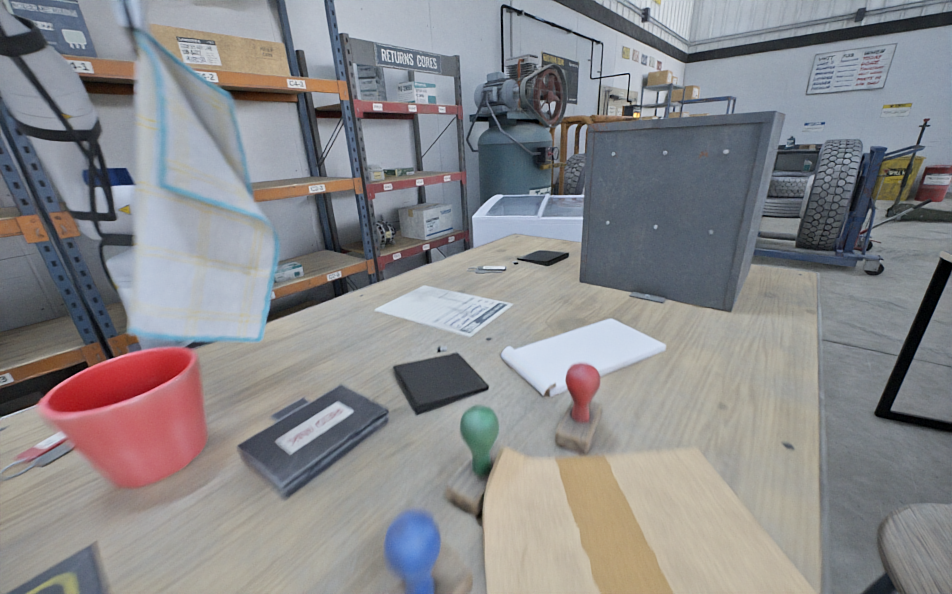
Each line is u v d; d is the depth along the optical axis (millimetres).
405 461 363
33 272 1565
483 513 293
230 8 1889
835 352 2216
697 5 7578
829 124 6937
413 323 643
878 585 645
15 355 1313
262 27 2010
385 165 2774
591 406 396
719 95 7805
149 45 269
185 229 300
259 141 2108
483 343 569
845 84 6651
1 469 377
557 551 273
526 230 2028
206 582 269
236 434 409
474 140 3455
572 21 4312
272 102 2119
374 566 274
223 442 398
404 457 368
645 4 5779
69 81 558
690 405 419
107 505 332
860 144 3294
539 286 778
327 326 648
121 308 1681
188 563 282
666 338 558
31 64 516
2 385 1228
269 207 2218
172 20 1734
